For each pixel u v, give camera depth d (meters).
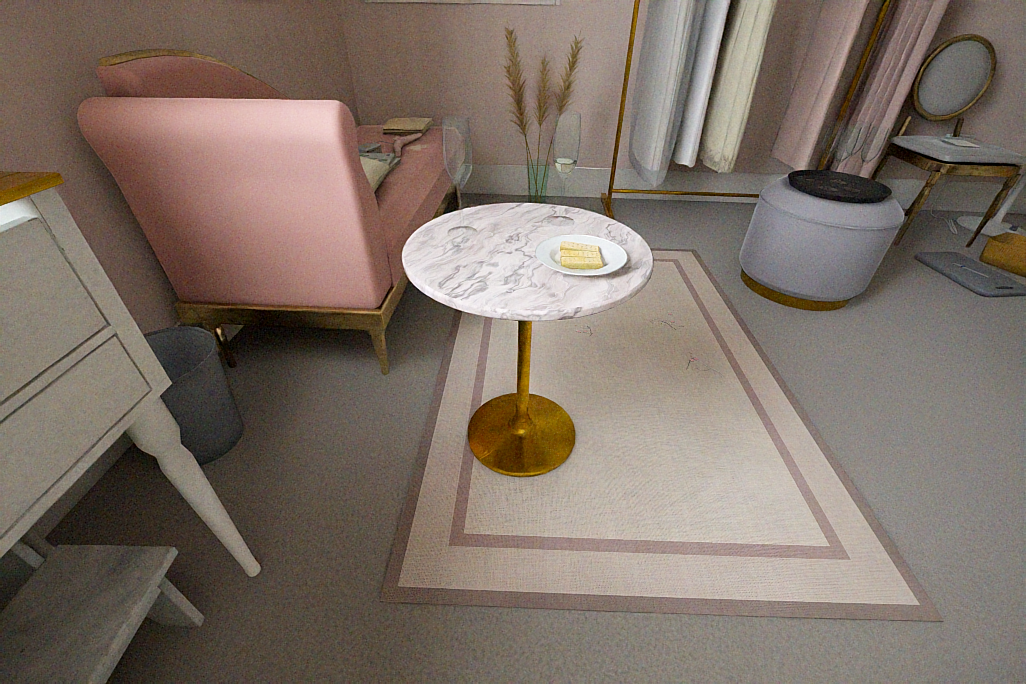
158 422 0.631
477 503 1.048
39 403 0.464
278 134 0.944
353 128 1.001
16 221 0.443
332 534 0.985
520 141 2.651
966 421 1.291
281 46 1.797
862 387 1.405
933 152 2.089
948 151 2.058
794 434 1.236
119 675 0.766
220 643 0.810
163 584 0.741
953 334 1.653
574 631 0.837
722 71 2.078
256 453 1.161
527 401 1.143
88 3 1.015
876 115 2.186
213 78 1.222
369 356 1.493
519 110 2.096
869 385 1.413
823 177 1.797
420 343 1.556
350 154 0.991
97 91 1.050
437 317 1.689
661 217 2.559
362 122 2.630
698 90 2.045
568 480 1.104
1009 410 1.330
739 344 1.572
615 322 1.672
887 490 1.097
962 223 2.533
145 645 0.804
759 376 1.434
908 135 2.519
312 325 1.265
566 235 0.885
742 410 1.309
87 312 0.512
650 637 0.831
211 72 1.213
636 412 1.296
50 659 0.599
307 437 1.207
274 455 1.157
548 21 2.290
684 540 0.981
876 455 1.186
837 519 1.027
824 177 1.798
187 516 1.013
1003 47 2.246
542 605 0.869
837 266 1.620
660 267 2.041
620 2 2.227
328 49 2.198
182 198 1.066
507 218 1.002
